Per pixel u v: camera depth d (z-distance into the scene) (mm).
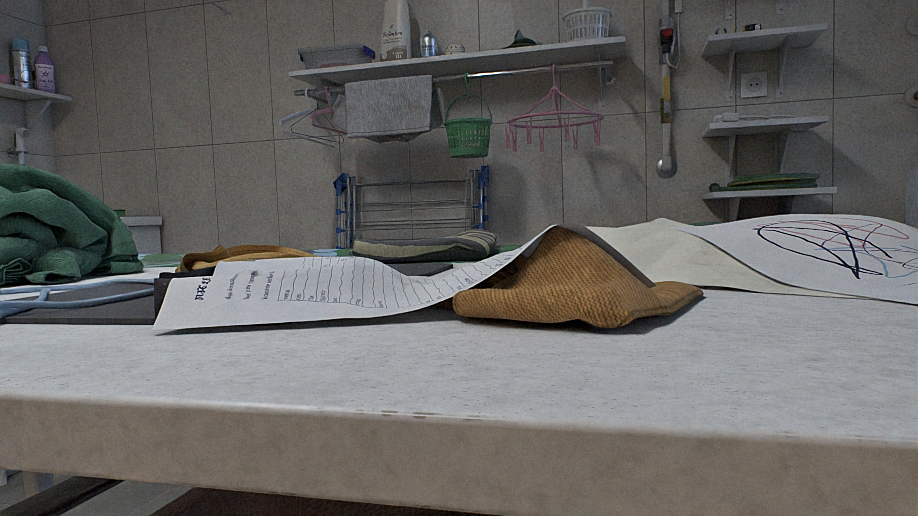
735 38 1995
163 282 337
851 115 2117
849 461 145
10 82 2791
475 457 169
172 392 202
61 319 356
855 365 206
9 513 372
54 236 674
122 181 2912
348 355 249
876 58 2085
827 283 401
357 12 2545
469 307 307
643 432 157
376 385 202
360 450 178
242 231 2767
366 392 194
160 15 2787
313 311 324
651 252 488
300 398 190
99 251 722
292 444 184
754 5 2167
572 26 2274
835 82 2121
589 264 316
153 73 2821
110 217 733
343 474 180
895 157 2094
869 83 2096
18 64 2765
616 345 250
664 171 2266
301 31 2616
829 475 146
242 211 2759
